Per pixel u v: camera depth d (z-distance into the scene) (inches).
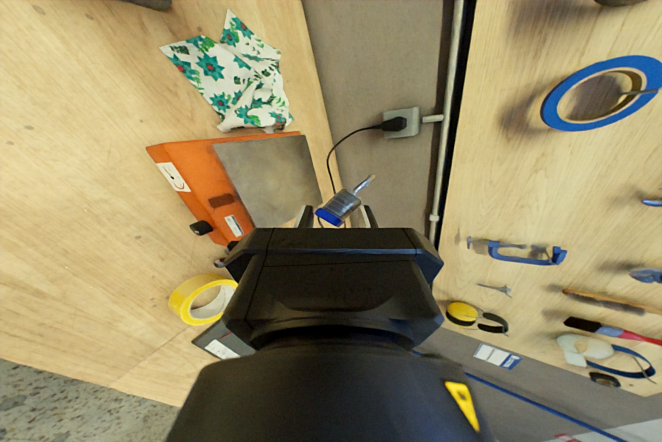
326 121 23.51
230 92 14.16
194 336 15.99
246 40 14.59
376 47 17.38
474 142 17.32
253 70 13.67
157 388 14.56
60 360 10.48
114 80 10.04
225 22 13.29
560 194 16.83
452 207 22.07
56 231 9.55
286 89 18.23
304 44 18.82
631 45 11.09
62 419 35.75
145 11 10.41
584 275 20.12
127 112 10.62
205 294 16.02
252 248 4.03
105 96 9.91
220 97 13.96
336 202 6.17
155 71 11.15
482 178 18.83
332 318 2.56
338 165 27.34
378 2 15.57
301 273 3.56
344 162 26.57
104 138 10.16
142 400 45.38
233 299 3.11
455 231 23.82
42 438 34.28
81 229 10.16
